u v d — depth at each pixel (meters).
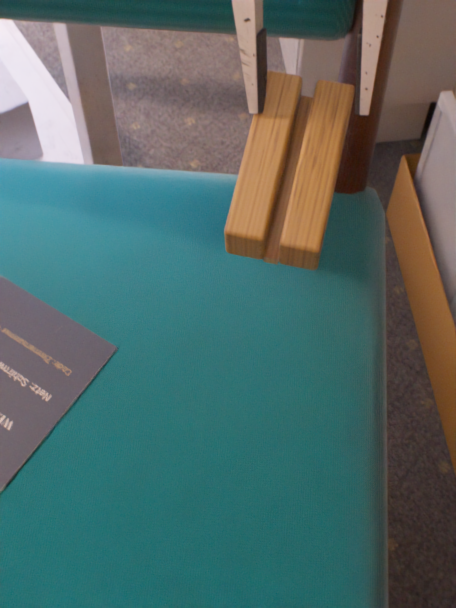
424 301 1.079
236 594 0.504
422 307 1.090
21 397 0.565
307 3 0.535
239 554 0.515
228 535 0.521
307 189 0.348
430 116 1.274
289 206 0.346
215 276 0.615
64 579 0.508
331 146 0.354
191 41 1.397
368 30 0.333
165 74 1.359
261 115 0.360
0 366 0.577
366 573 0.512
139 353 0.584
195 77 1.356
